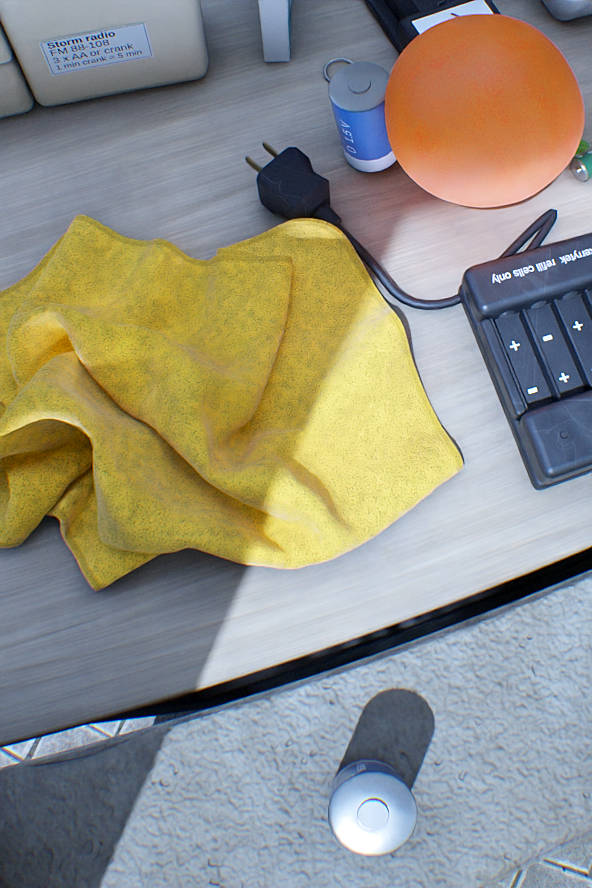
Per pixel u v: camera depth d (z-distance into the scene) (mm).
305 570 422
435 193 445
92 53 488
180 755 358
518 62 406
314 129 527
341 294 480
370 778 307
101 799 346
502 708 373
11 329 422
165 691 394
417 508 437
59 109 527
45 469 415
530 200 513
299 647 407
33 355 430
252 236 496
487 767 362
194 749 359
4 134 519
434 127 413
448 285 488
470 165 416
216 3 566
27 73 491
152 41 492
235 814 348
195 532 391
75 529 421
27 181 506
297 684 394
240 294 467
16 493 402
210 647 404
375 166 507
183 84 538
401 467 433
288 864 340
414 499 428
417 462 435
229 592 416
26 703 387
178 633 406
